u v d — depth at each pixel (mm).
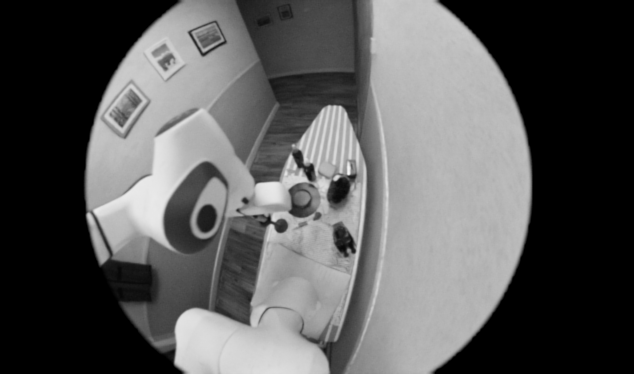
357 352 209
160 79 442
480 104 57
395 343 111
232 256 1338
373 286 321
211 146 137
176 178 98
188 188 104
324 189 548
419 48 136
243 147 1612
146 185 97
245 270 1254
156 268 553
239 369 52
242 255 1328
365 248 571
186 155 108
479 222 68
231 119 1313
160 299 483
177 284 710
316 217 494
